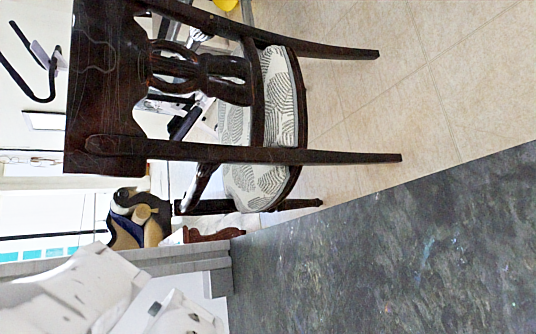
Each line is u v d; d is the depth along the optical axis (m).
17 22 2.073
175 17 0.855
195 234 2.025
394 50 1.139
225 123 1.203
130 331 0.425
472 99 0.893
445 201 0.190
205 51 1.537
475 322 0.172
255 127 0.872
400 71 1.114
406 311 0.211
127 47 0.702
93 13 0.679
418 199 0.206
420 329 0.201
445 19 0.970
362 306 0.246
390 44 1.155
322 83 1.505
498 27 0.838
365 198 0.247
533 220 0.151
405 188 0.215
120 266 0.067
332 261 0.279
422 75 1.036
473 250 0.175
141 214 3.327
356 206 0.255
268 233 0.383
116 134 0.673
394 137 1.130
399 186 0.220
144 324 0.435
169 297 0.071
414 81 1.063
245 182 1.069
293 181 1.008
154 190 5.709
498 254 0.163
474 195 0.175
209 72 0.817
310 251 0.308
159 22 1.324
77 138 0.628
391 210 0.225
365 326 0.243
